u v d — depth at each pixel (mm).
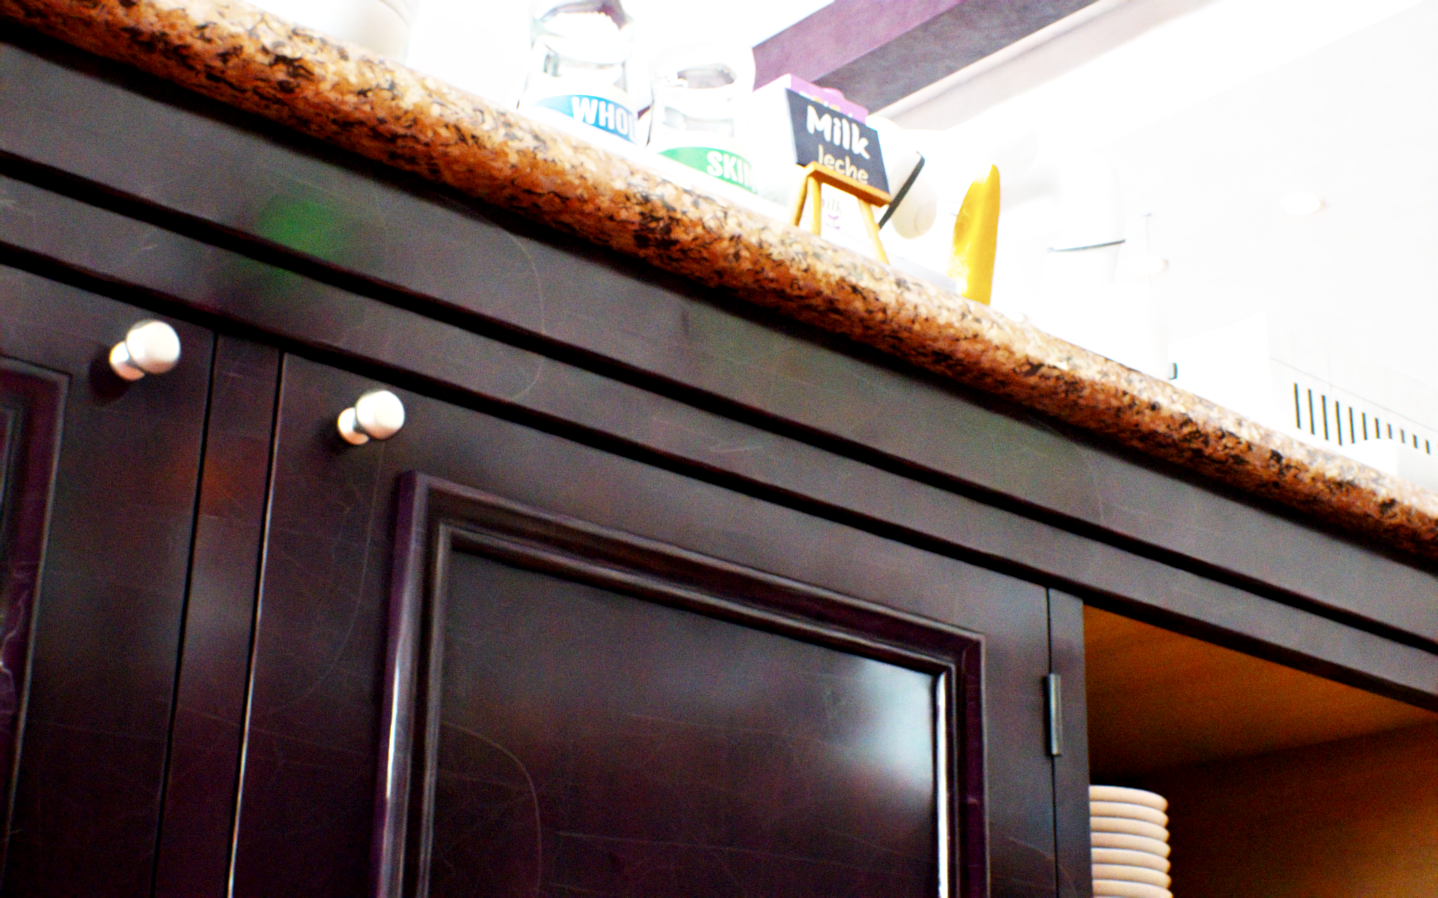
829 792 1499
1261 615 1861
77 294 1224
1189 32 6843
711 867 1414
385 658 1294
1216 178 7218
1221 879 2377
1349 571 1943
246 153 1293
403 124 1326
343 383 1325
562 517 1388
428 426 1358
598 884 1352
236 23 1257
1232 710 2208
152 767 1180
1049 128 7206
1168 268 7860
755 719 1472
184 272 1260
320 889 1227
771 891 1442
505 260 1401
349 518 1303
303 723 1247
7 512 1158
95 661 1175
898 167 2397
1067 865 1639
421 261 1357
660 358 1467
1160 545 1773
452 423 1371
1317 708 2193
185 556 1226
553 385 1418
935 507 1628
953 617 1626
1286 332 2910
